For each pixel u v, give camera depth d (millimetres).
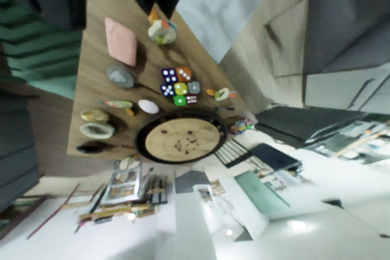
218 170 3492
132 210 1960
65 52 358
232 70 909
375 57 551
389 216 1793
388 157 2323
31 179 1073
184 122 448
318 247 1617
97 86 280
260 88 1153
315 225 2311
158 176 2472
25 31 306
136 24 214
